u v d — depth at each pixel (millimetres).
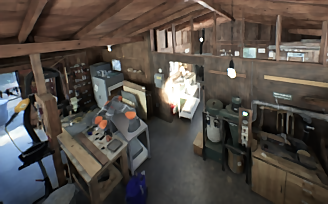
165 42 4409
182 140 3016
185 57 3025
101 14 1735
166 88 3508
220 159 2341
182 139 3044
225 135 2450
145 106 3666
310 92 1914
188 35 5990
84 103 4683
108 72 4706
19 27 1521
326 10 1501
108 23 2231
